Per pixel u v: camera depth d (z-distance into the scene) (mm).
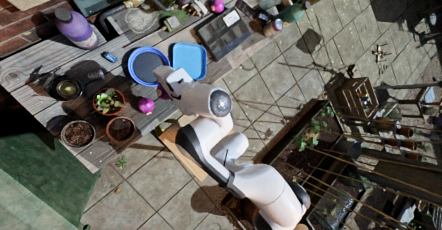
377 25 3054
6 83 636
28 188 593
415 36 3613
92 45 695
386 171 2354
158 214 1680
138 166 1596
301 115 2387
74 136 657
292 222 470
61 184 772
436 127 4141
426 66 3838
